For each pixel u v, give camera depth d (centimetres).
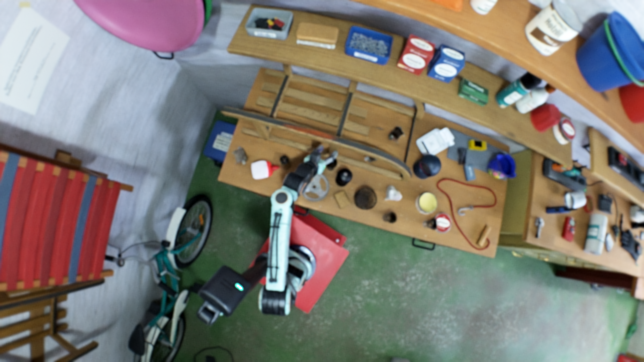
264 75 108.2
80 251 57.9
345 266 175.4
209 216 170.6
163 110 125.8
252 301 171.1
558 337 165.6
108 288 108.0
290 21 65.6
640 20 23.5
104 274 68.7
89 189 58.6
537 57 36.2
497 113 66.2
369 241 177.9
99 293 100.8
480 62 66.5
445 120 106.6
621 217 91.0
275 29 66.7
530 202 93.2
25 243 39.3
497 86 67.5
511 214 105.0
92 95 75.4
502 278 174.4
